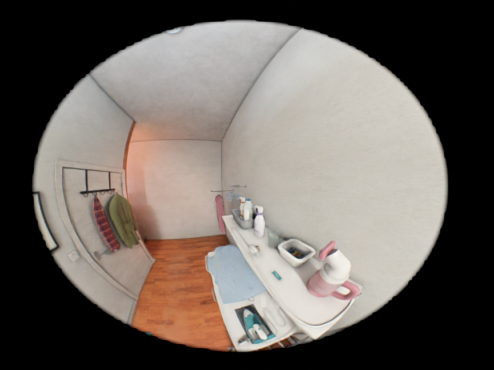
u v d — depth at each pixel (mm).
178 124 1158
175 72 267
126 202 767
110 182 593
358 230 142
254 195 746
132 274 408
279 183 476
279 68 221
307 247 270
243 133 867
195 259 1236
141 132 1089
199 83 463
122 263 396
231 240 1724
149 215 1581
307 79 160
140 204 1499
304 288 122
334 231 209
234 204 1304
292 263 229
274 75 284
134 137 1165
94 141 302
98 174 429
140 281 426
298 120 299
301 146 324
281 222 460
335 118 168
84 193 274
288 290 129
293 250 306
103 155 456
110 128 426
